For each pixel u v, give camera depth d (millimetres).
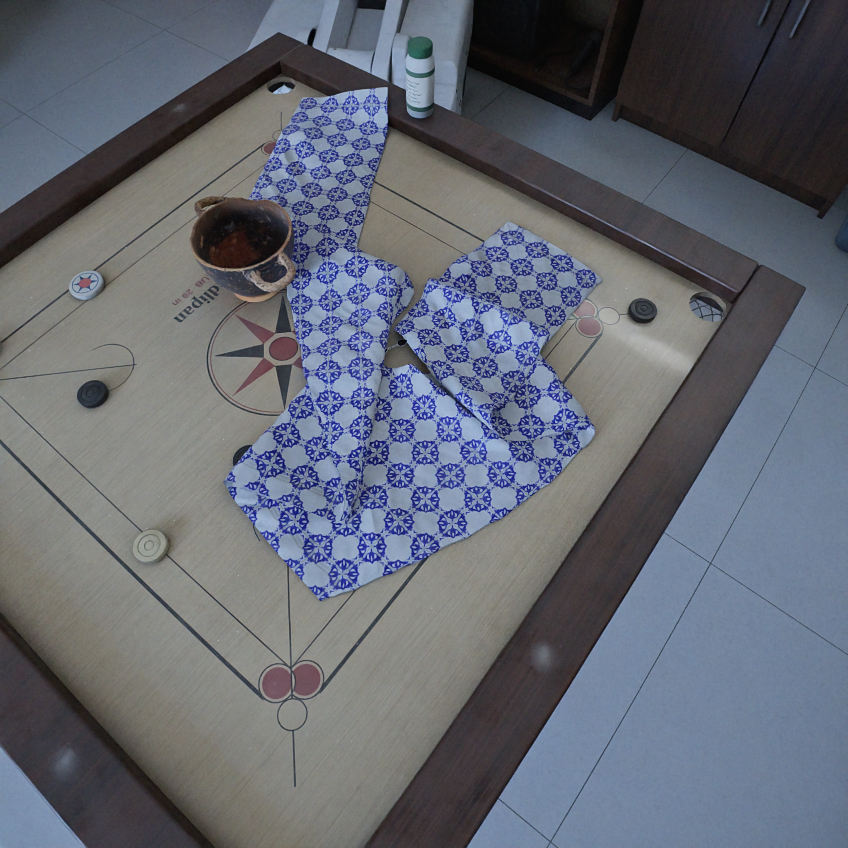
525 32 1763
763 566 1185
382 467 590
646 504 552
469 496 576
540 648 493
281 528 555
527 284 699
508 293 692
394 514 560
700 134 1675
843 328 1465
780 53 1400
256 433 611
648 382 639
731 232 1617
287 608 529
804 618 1136
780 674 1089
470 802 441
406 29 1416
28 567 545
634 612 1145
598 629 500
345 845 445
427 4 1471
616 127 1826
